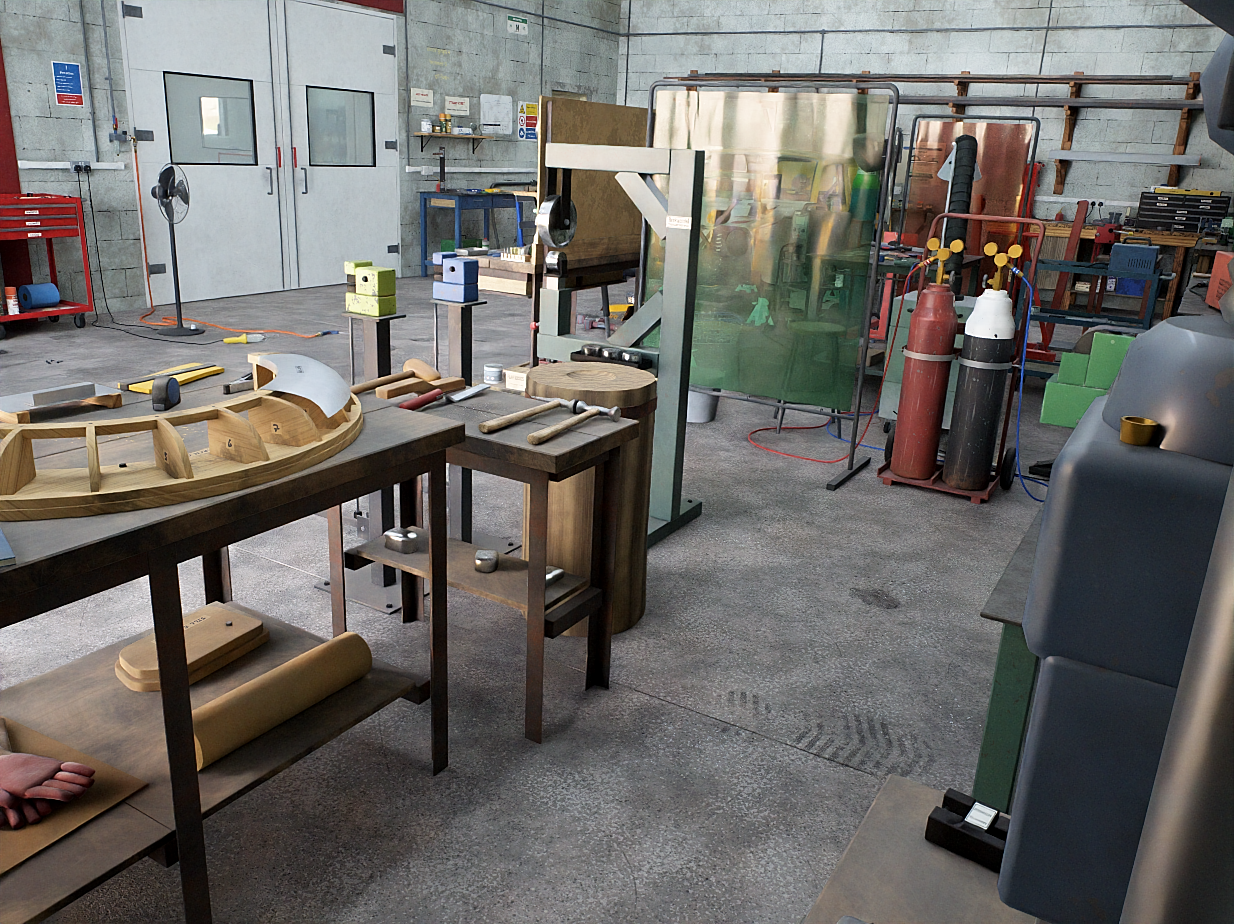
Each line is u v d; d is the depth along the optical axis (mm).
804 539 3868
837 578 3524
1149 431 348
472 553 2739
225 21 8166
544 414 2516
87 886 1619
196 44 7983
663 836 2155
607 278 5609
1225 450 333
